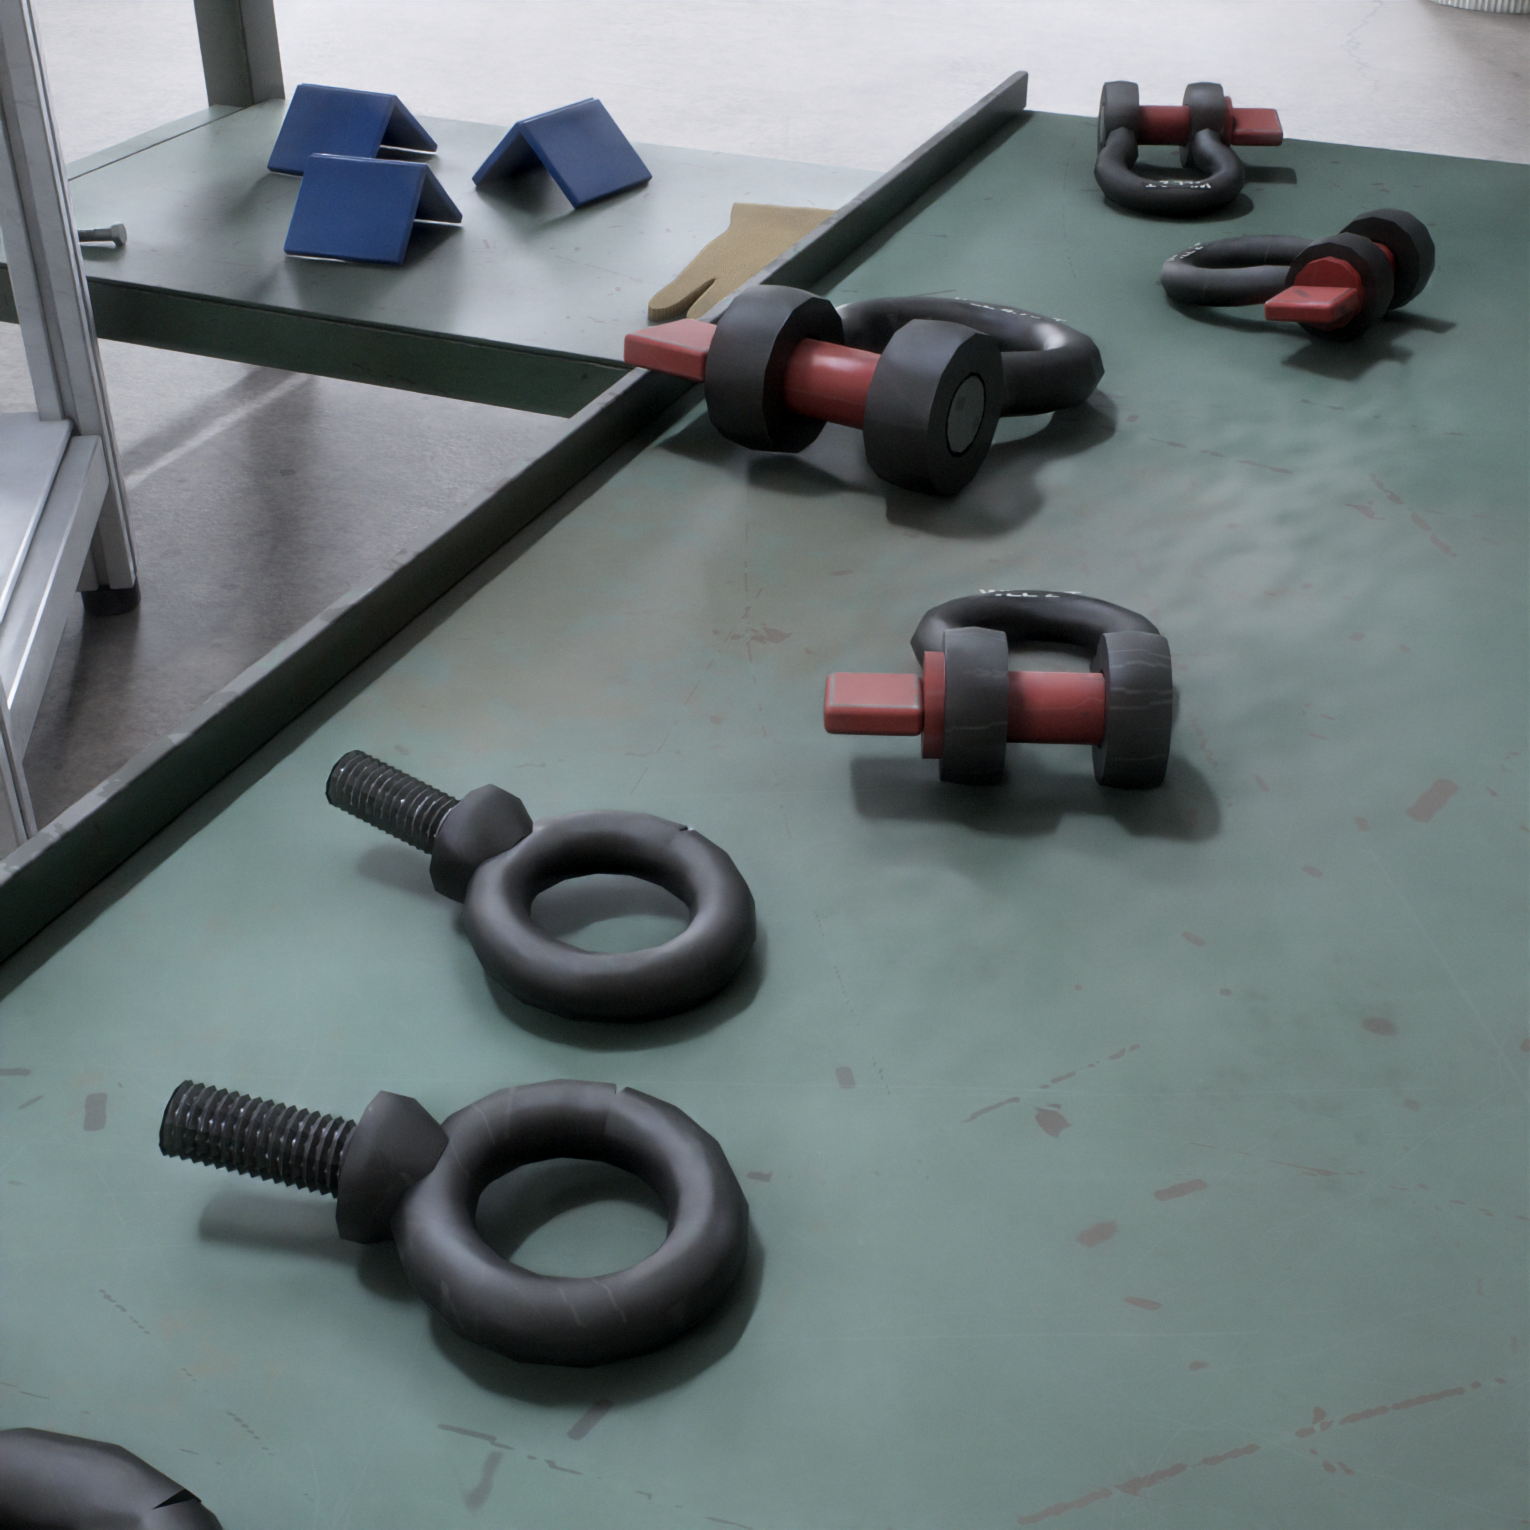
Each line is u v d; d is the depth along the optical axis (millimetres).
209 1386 298
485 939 367
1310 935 392
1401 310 686
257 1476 285
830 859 413
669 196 1563
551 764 442
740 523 544
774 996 375
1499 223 767
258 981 378
